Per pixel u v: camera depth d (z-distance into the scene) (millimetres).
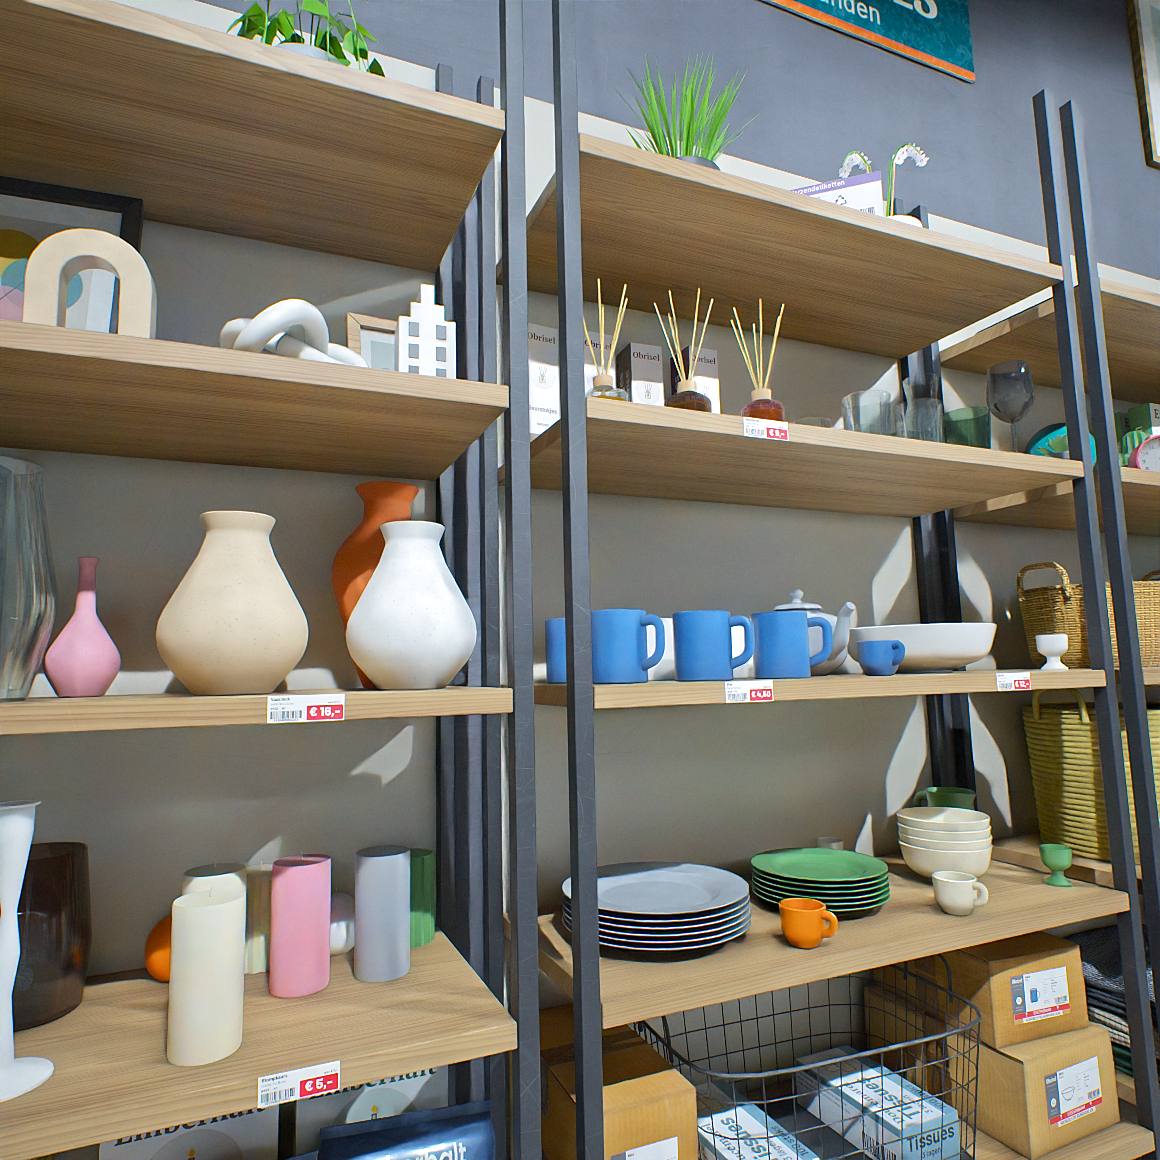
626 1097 944
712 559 1464
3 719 692
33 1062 761
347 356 956
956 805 1466
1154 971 1288
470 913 1213
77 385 825
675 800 1371
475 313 1340
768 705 1475
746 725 1449
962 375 1802
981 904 1144
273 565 871
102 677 931
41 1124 669
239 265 1185
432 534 945
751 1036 1375
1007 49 2035
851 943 1056
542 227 1182
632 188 1091
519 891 859
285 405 899
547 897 1258
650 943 1021
